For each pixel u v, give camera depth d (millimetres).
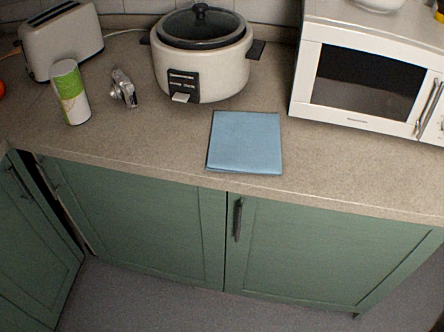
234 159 721
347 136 784
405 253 846
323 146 762
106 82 936
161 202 919
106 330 1304
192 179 723
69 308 1359
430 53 575
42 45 851
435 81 609
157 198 908
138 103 867
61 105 768
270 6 992
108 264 1520
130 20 1127
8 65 1056
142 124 813
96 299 1400
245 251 1006
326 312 1357
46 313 1130
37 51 853
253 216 850
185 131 795
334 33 618
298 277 1091
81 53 976
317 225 831
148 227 1055
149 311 1375
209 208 869
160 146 764
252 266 1097
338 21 625
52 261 1184
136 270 1389
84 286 1439
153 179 830
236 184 700
